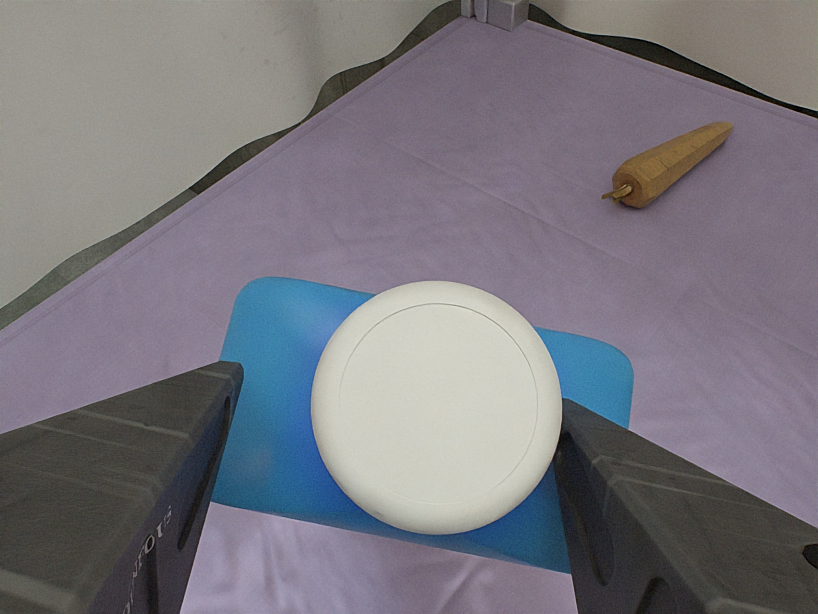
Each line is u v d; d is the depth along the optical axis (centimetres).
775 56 49.2
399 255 43.2
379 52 57.8
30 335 40.9
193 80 45.2
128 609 5.5
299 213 46.3
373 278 42.0
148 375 38.4
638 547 6.9
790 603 5.6
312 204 46.8
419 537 10.7
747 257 41.1
